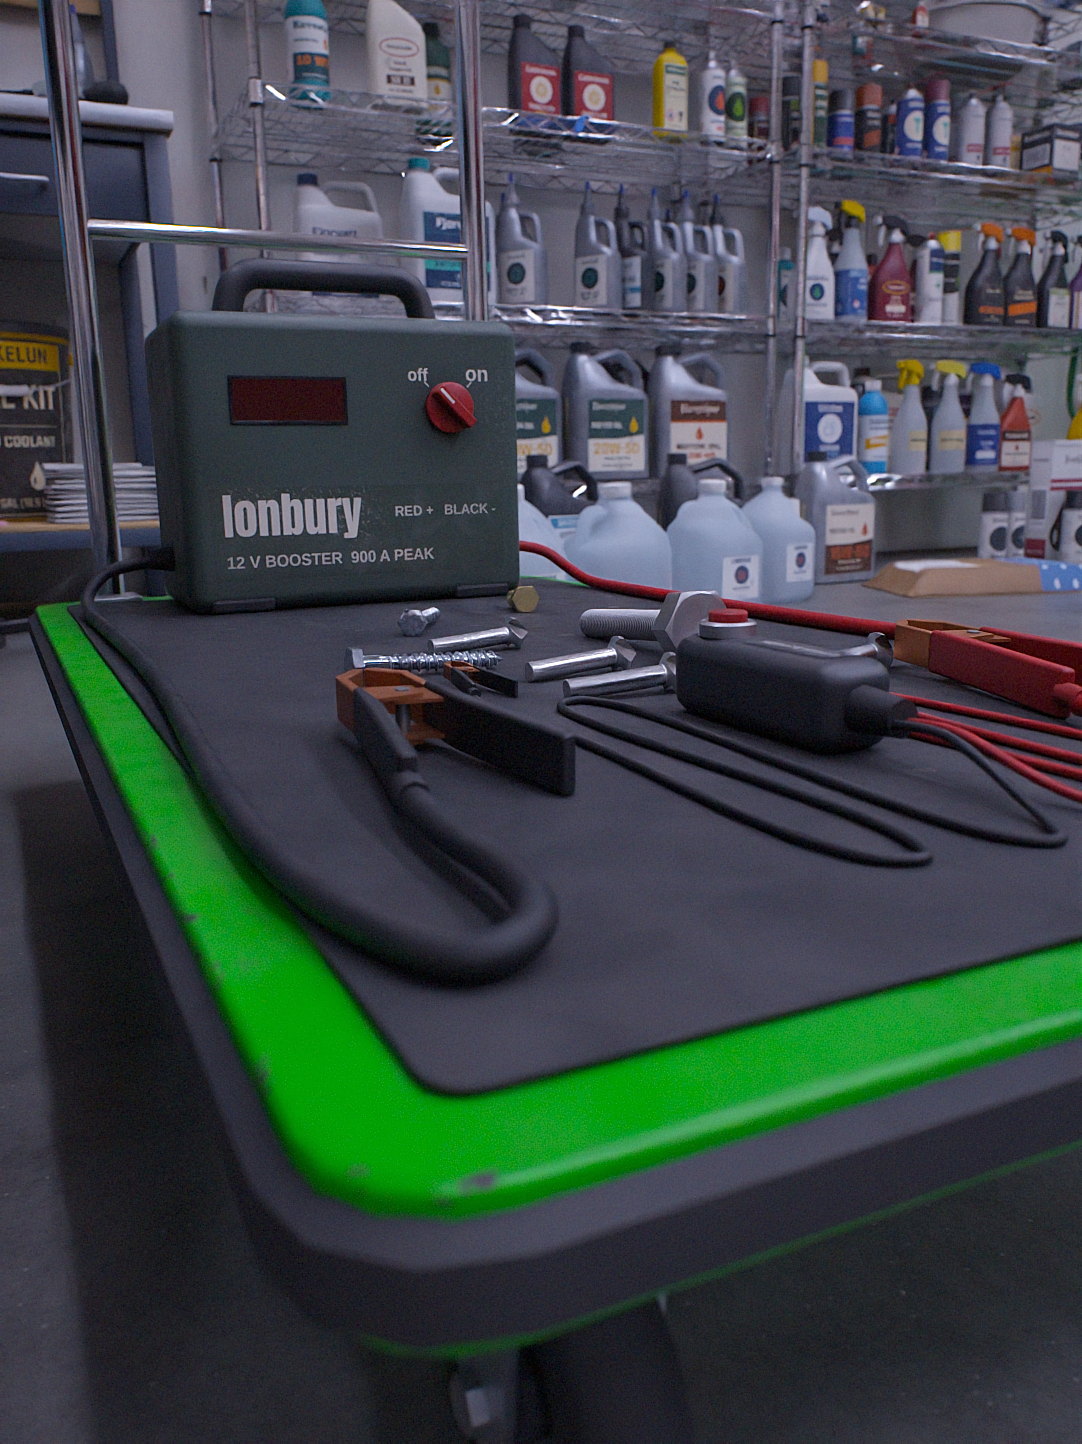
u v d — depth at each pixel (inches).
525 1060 8.16
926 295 117.24
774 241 106.58
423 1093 7.98
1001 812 13.72
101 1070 21.73
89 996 24.87
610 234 101.99
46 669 29.59
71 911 29.82
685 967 9.63
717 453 110.30
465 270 44.08
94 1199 17.83
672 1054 8.44
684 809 14.11
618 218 104.23
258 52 85.44
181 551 35.54
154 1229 17.08
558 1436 10.22
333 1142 7.41
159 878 12.80
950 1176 8.29
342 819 13.99
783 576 93.08
